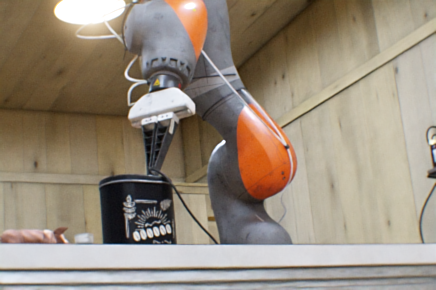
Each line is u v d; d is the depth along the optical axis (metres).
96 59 5.966
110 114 6.903
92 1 4.570
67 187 6.592
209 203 6.287
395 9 4.817
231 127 2.150
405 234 4.654
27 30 5.467
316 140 5.443
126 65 6.110
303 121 5.582
